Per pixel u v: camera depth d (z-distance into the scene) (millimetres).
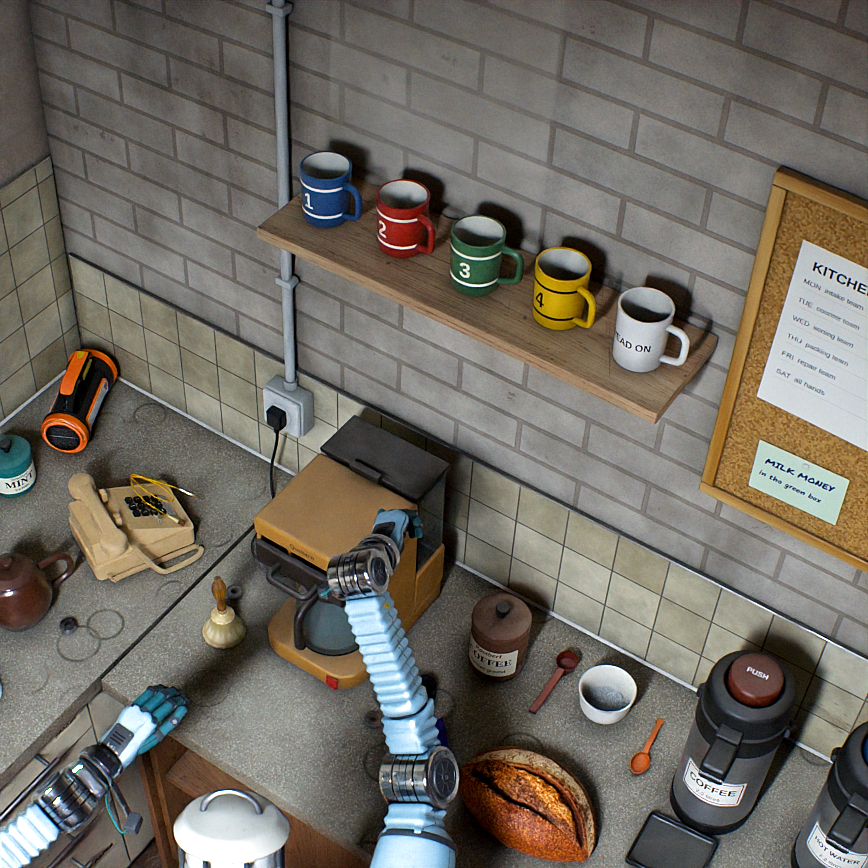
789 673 2227
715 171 1931
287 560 2407
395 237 2160
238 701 2570
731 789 2302
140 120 2574
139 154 2635
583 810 2368
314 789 2450
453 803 2443
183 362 2950
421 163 2241
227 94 2399
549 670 2646
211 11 2299
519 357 2072
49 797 1848
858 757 2114
